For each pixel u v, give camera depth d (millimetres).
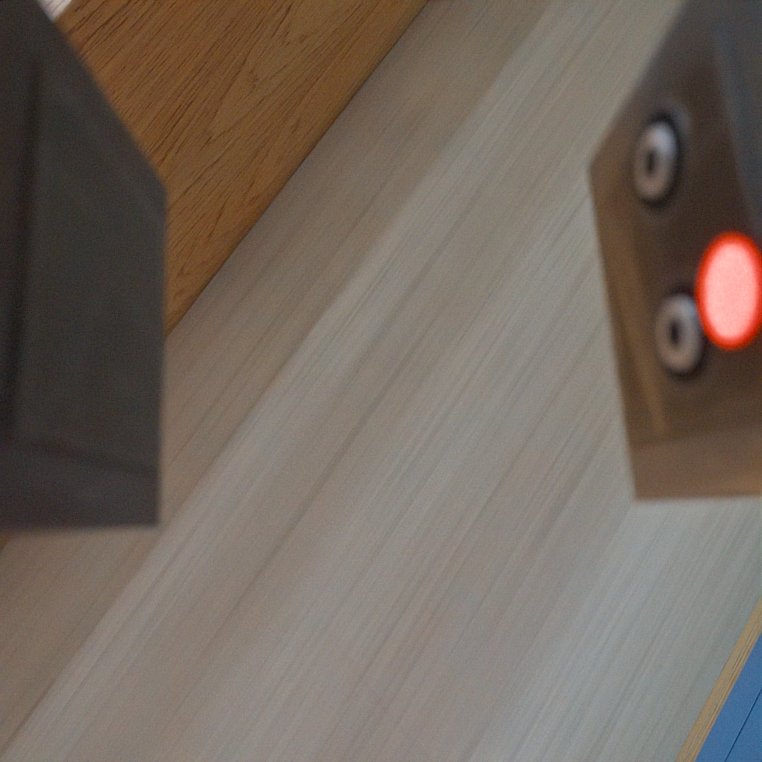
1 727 504
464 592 473
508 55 633
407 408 529
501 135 602
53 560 543
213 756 468
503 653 455
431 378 534
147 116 451
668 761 415
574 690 439
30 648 521
